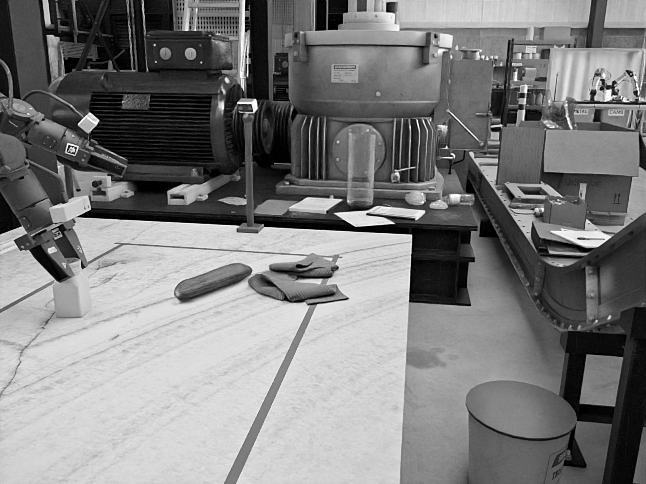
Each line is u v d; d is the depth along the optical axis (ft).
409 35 10.606
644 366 4.115
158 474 1.999
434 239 9.743
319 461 2.077
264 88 16.432
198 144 11.124
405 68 10.817
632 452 4.303
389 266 4.215
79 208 3.171
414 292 10.045
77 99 11.188
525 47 40.625
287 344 2.975
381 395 2.512
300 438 2.207
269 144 11.992
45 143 3.759
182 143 11.206
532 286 9.149
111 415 2.340
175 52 10.900
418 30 42.025
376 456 2.109
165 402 2.437
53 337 3.020
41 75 6.341
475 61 11.501
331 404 2.438
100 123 11.126
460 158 15.133
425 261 9.868
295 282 3.649
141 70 38.424
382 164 11.431
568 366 5.687
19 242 2.964
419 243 9.799
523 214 10.750
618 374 7.531
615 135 14.463
